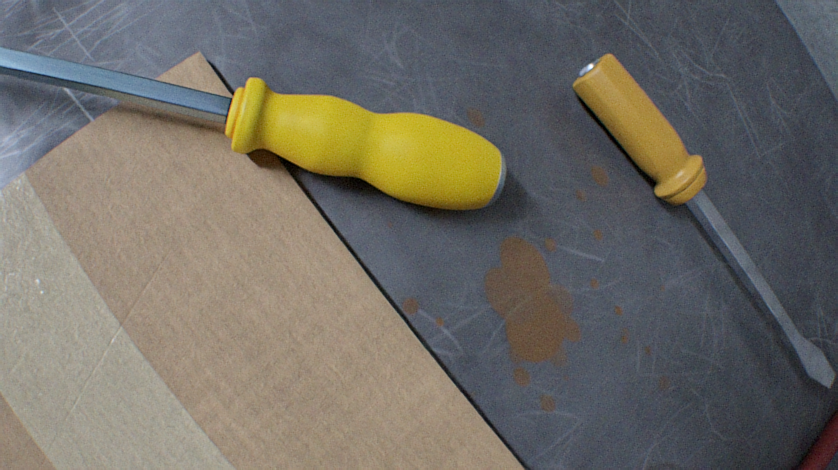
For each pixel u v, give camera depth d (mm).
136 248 165
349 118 171
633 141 221
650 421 218
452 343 198
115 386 155
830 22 295
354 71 206
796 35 314
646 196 238
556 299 214
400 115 182
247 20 196
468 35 225
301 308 179
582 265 221
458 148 180
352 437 175
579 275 219
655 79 255
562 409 206
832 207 290
